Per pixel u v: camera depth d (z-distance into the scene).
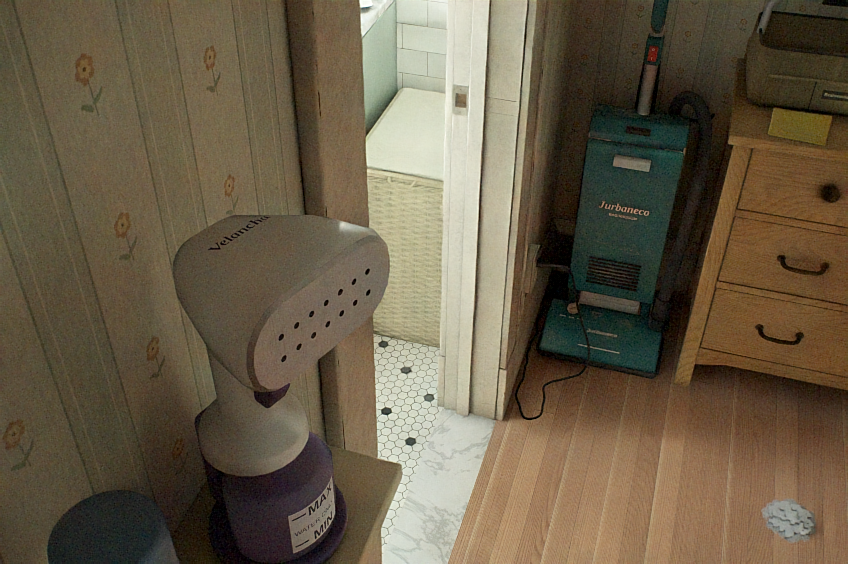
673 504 2.267
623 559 2.144
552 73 2.252
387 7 2.516
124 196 0.565
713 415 2.496
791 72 2.094
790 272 2.259
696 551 2.163
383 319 2.684
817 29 2.225
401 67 2.703
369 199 2.421
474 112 1.905
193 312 0.524
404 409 2.503
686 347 2.492
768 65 2.098
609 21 2.447
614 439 2.427
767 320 2.364
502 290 2.190
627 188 2.373
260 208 0.761
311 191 0.834
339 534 0.703
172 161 0.611
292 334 0.507
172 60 0.587
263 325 0.483
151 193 0.594
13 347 0.491
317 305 0.516
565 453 2.389
